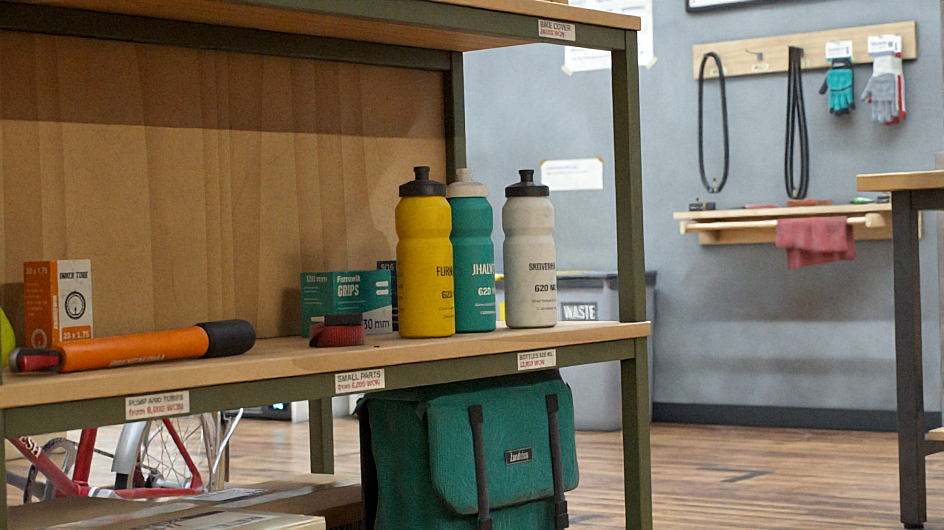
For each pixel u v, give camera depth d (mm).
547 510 2384
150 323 2199
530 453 2327
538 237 2393
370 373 2023
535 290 2388
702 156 6621
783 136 6493
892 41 6105
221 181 2301
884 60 6108
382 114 2561
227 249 2308
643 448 2481
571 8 2352
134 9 2116
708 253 6707
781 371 6526
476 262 2311
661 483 5115
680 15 6754
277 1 1914
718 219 6654
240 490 2606
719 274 6679
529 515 2344
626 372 2484
